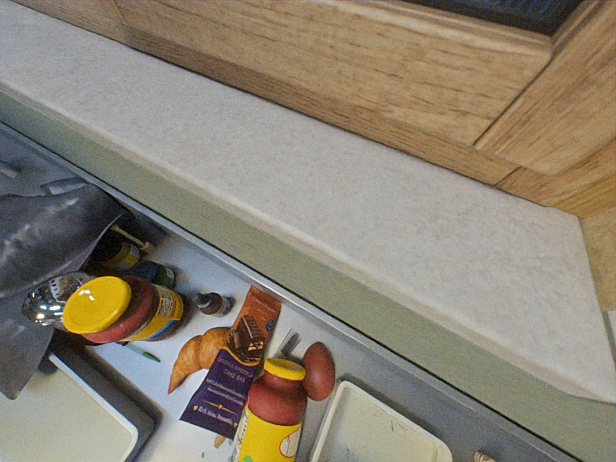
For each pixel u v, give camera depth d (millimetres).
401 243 155
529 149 142
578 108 117
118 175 309
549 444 259
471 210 177
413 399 342
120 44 291
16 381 284
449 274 145
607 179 153
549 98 119
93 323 228
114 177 339
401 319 182
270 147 201
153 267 362
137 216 483
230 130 210
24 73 236
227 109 228
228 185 172
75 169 430
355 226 160
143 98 227
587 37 99
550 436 243
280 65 181
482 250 157
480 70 124
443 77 135
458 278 144
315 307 323
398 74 145
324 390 297
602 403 122
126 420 269
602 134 120
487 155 175
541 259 157
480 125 145
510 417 269
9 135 506
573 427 179
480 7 128
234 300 402
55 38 286
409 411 334
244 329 323
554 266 154
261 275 343
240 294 409
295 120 227
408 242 156
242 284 419
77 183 443
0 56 251
